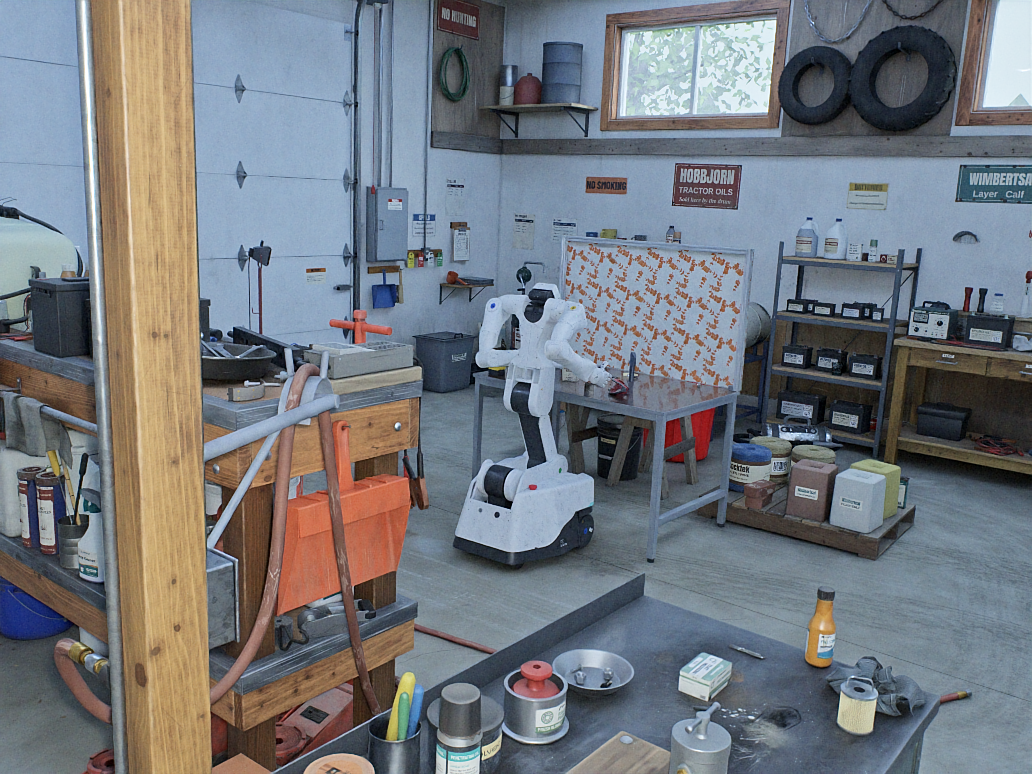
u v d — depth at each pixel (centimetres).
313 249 744.6
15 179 562.0
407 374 249.2
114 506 115.0
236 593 127.5
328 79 729.2
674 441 633.7
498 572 439.8
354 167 763.2
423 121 823.7
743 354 498.0
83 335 268.1
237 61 665.1
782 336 753.8
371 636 257.3
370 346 247.3
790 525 499.4
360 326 276.7
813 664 182.6
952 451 627.0
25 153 564.1
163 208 109.8
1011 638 393.4
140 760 123.0
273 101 693.6
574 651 177.4
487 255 919.9
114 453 116.2
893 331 653.4
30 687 323.7
